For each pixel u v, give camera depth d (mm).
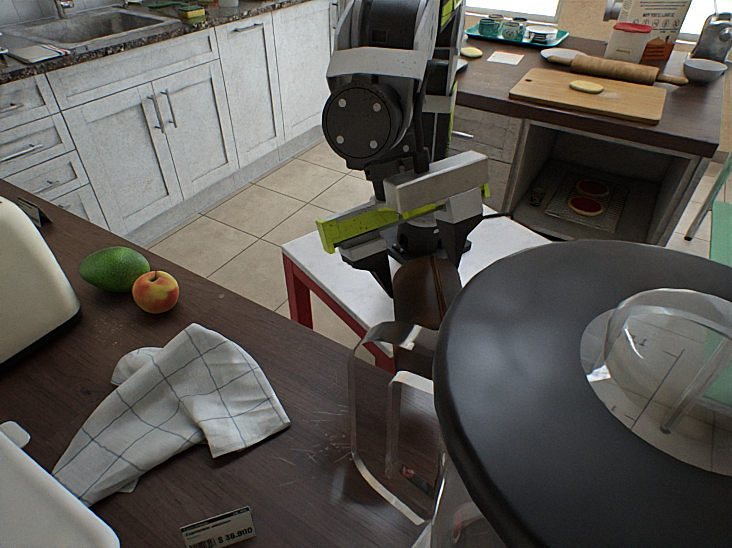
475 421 125
